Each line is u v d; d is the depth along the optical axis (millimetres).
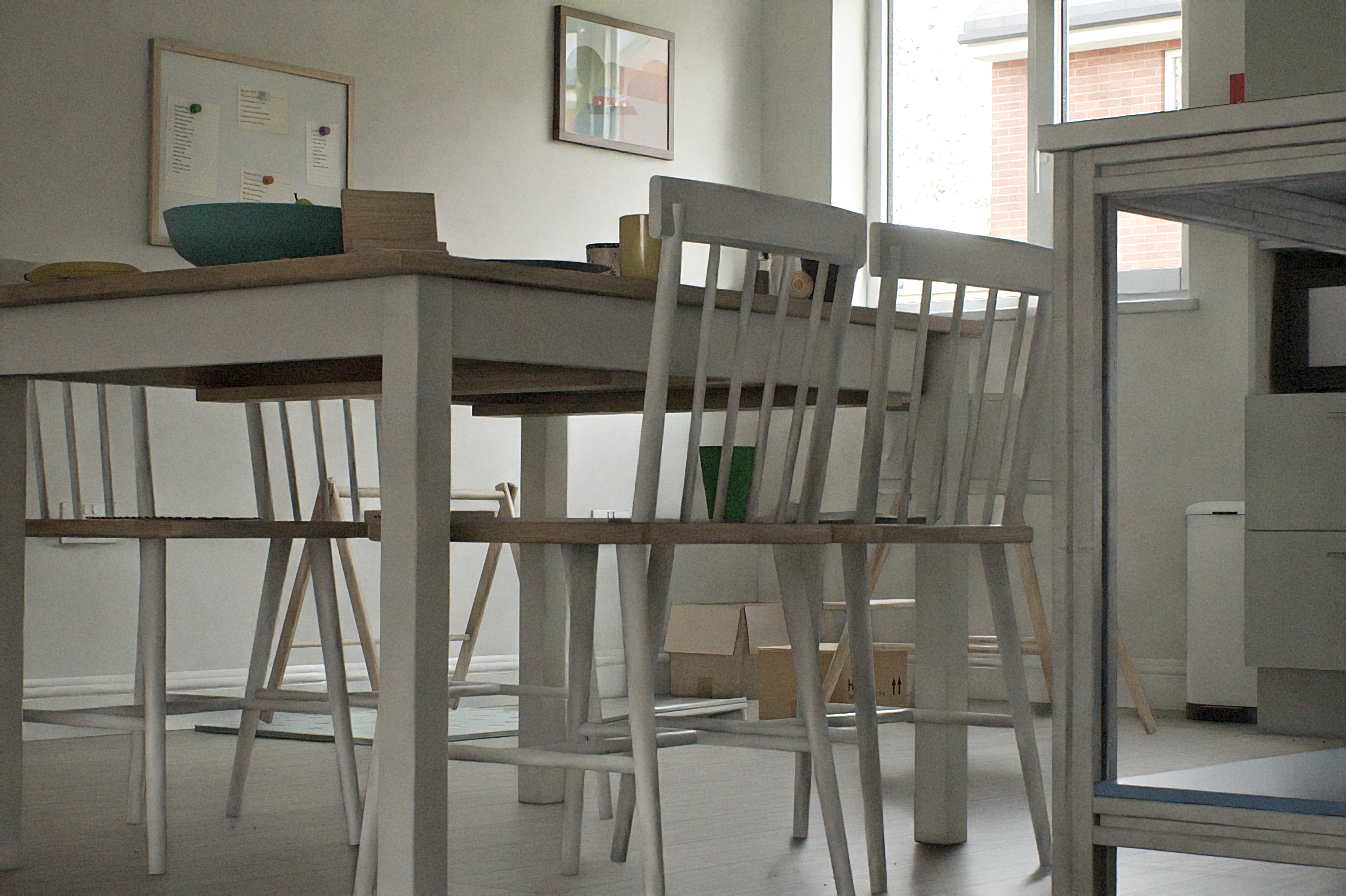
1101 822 2192
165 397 5550
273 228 3055
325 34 5933
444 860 2809
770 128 7213
